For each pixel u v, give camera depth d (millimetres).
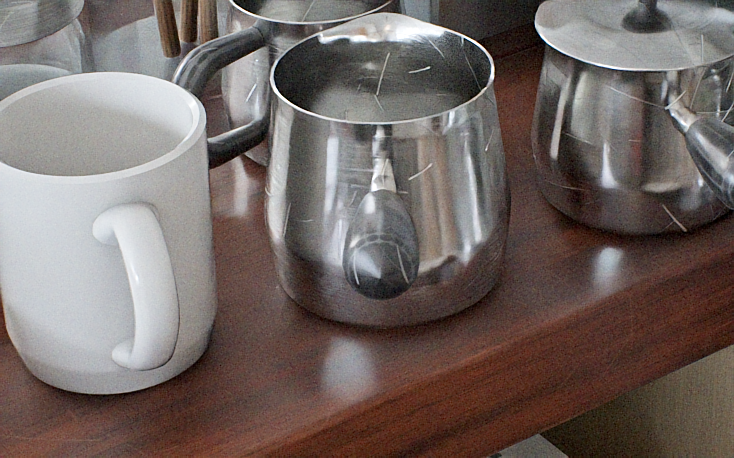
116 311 729
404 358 766
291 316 793
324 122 743
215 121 931
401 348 772
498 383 778
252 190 877
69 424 739
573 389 804
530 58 972
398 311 773
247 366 766
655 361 826
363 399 745
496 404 782
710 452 1071
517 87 948
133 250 691
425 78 818
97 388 749
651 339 818
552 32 816
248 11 910
